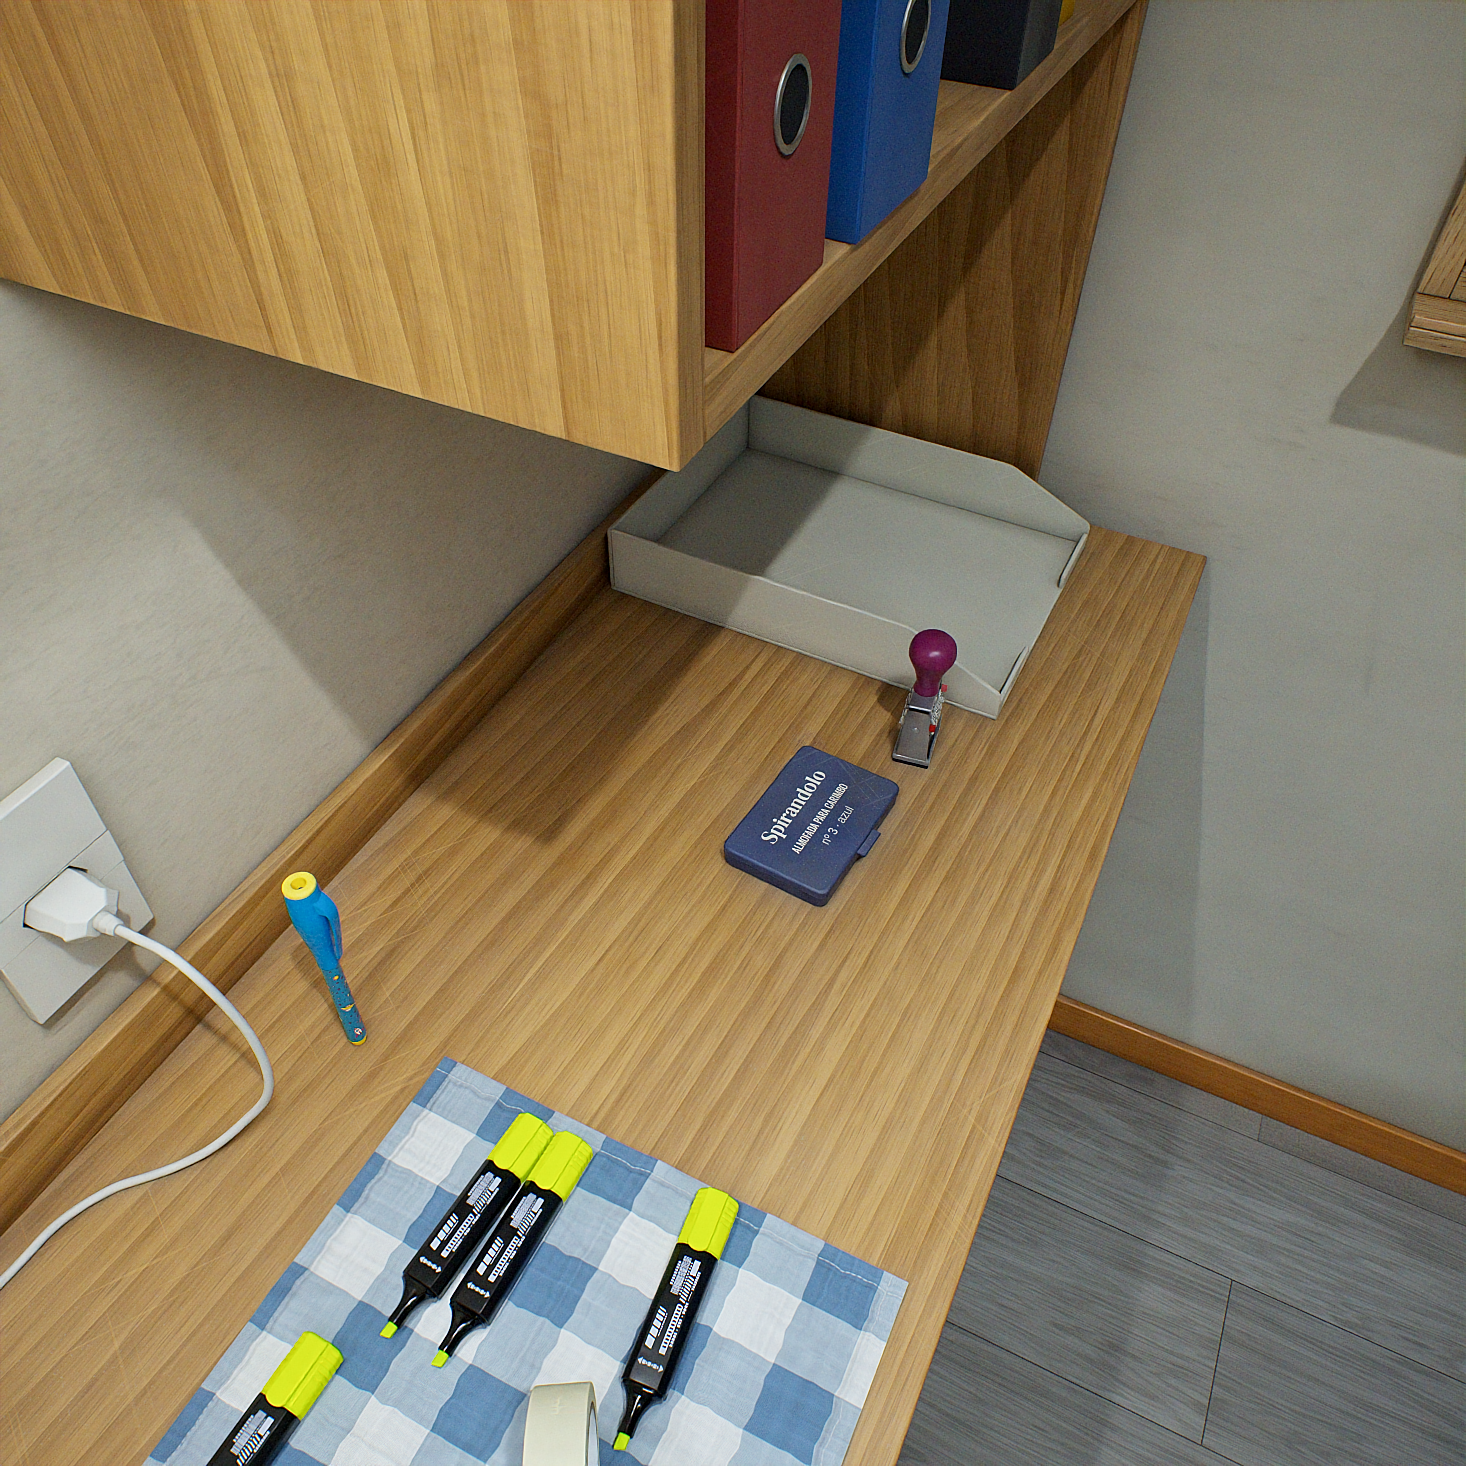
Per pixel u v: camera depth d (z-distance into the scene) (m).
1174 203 0.890
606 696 0.895
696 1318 0.571
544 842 0.793
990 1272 1.363
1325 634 1.060
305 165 0.348
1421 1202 1.431
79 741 0.561
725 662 0.925
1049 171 0.877
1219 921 1.342
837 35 0.364
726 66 0.313
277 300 0.389
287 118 0.340
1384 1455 1.237
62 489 0.508
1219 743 1.186
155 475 0.551
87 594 0.538
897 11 0.391
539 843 0.792
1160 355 0.967
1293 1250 1.387
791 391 1.099
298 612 0.672
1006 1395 1.272
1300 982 1.346
